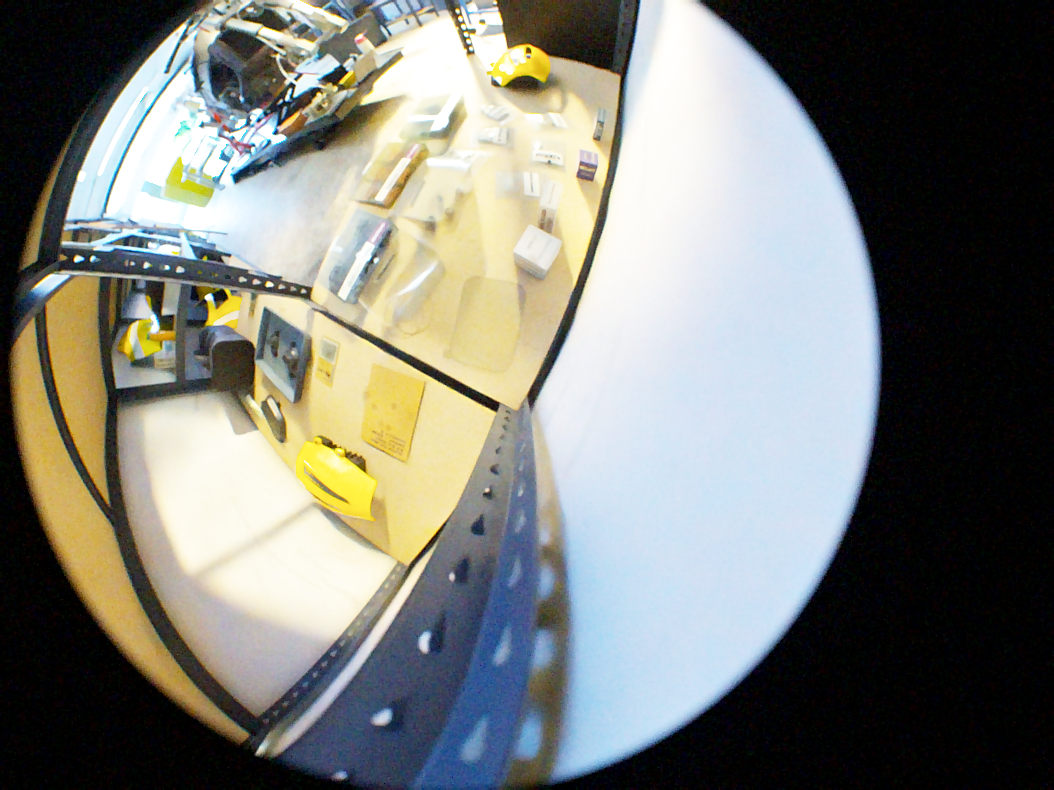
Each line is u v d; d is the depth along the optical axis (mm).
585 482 97
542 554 86
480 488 150
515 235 368
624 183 210
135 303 563
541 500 137
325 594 310
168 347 513
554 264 350
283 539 398
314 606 261
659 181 95
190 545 174
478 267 395
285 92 452
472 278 400
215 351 498
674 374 63
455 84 364
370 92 697
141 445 229
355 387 498
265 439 707
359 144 711
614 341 147
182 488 278
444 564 78
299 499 566
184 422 456
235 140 586
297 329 517
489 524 116
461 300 409
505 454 218
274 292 429
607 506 67
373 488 448
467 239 398
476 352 405
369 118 694
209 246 1191
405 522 483
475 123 365
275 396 633
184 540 170
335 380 520
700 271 53
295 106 633
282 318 544
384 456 485
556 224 340
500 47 411
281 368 601
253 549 308
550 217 284
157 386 406
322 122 512
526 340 376
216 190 2029
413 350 445
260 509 436
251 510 411
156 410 368
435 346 430
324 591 317
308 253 805
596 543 57
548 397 300
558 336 454
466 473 422
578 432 144
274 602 211
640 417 78
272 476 579
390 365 464
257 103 422
